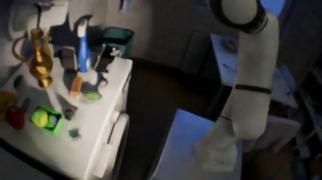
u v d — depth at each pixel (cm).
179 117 84.3
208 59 192.8
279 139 91.6
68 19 106.0
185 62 200.6
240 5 24.0
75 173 41.9
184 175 63.4
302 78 183.5
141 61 219.7
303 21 137.1
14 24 33.1
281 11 149.6
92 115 57.5
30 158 44.2
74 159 44.8
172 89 203.9
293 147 174.7
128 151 139.0
